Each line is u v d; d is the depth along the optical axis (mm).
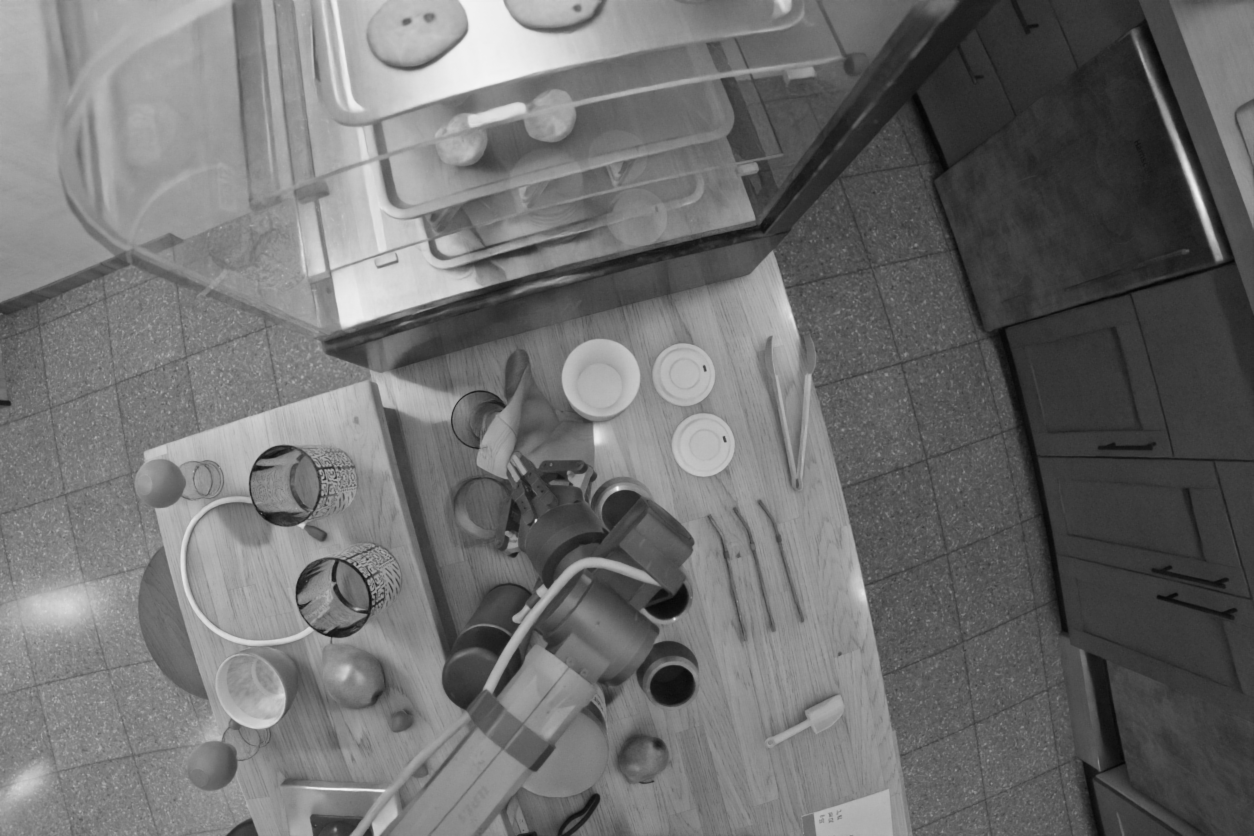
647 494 731
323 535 642
